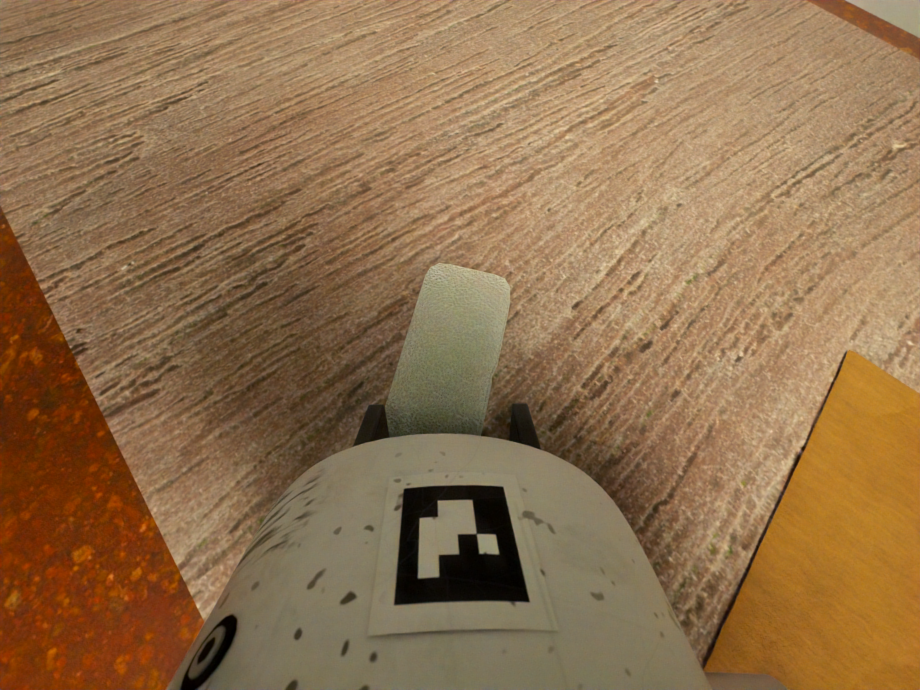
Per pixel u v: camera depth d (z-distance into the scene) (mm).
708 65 214
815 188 181
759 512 127
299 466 130
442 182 178
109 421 134
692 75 211
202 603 115
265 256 161
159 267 158
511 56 214
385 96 200
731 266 164
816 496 128
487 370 126
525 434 79
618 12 231
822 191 181
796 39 225
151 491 126
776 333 152
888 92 208
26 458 130
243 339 147
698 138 192
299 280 157
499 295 136
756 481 131
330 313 152
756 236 170
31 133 185
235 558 119
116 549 120
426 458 54
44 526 122
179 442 132
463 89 203
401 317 152
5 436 133
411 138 189
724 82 209
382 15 226
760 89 207
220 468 129
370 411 89
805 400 142
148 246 162
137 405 137
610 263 163
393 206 173
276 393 139
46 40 212
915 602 117
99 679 108
